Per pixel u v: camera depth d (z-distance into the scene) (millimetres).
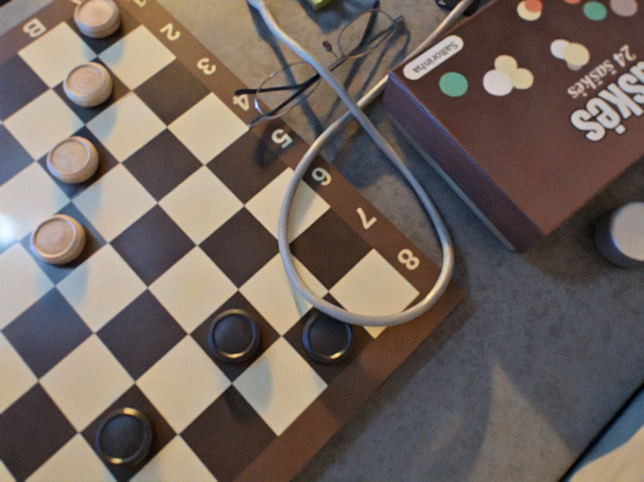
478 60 297
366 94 346
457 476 275
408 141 336
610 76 295
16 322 280
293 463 262
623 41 303
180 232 298
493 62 296
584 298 306
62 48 335
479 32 303
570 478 278
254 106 325
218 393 271
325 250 297
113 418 258
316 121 339
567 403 287
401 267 295
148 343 278
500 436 281
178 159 313
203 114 323
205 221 301
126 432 256
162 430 265
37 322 281
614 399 289
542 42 302
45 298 285
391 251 298
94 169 305
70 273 289
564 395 289
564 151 280
